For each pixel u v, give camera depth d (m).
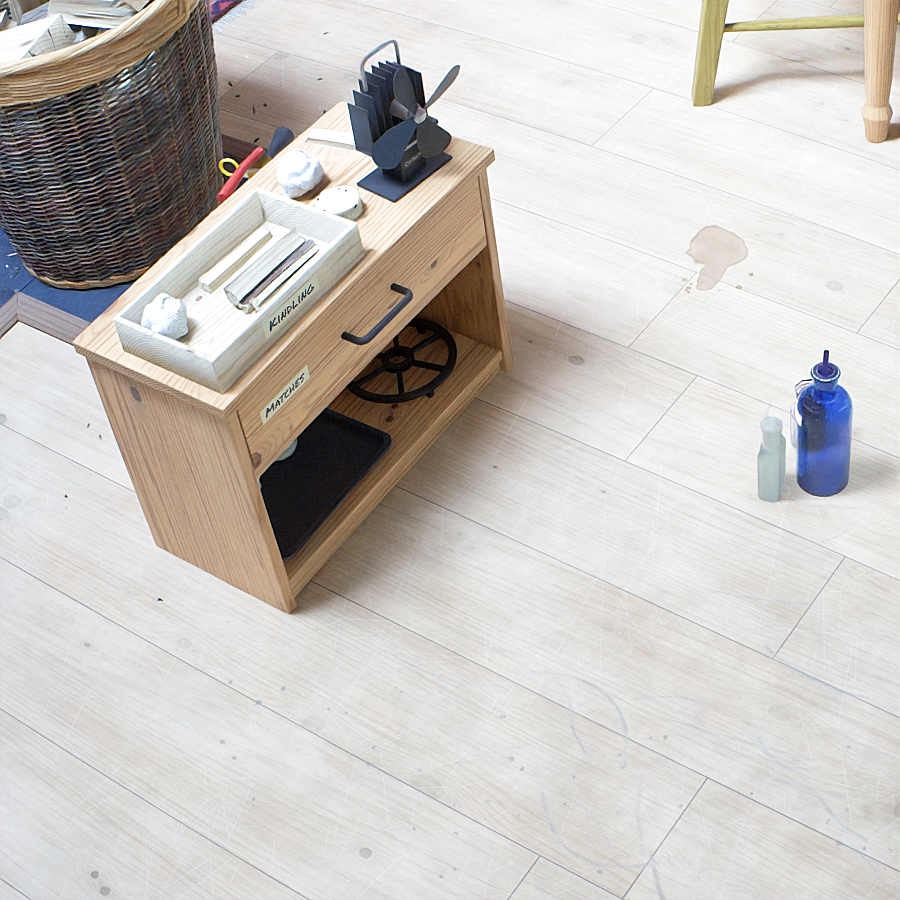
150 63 2.380
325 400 2.187
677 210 2.770
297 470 2.403
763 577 2.347
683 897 2.083
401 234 2.152
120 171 2.496
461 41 3.065
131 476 2.272
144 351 2.021
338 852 2.119
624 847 2.121
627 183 2.811
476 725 2.220
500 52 3.039
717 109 2.924
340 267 2.096
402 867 2.107
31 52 2.307
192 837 2.131
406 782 2.174
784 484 2.438
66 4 2.380
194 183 2.659
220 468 2.116
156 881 2.096
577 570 2.357
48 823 2.143
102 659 2.286
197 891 2.089
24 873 2.101
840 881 2.093
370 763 2.190
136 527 2.415
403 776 2.179
